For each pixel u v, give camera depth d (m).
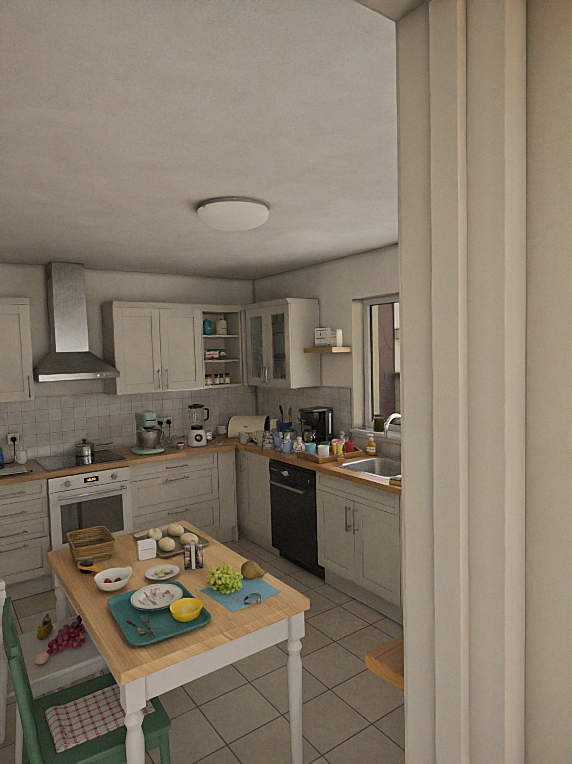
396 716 2.362
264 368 4.600
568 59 0.373
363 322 4.162
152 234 3.152
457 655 0.434
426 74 0.439
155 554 2.416
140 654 1.640
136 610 1.916
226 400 5.137
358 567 3.347
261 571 2.167
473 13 0.399
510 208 0.390
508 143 0.386
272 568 4.009
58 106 1.510
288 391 4.866
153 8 1.094
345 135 1.772
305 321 4.344
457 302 0.413
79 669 2.110
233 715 2.399
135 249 3.586
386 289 3.767
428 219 0.446
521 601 0.421
